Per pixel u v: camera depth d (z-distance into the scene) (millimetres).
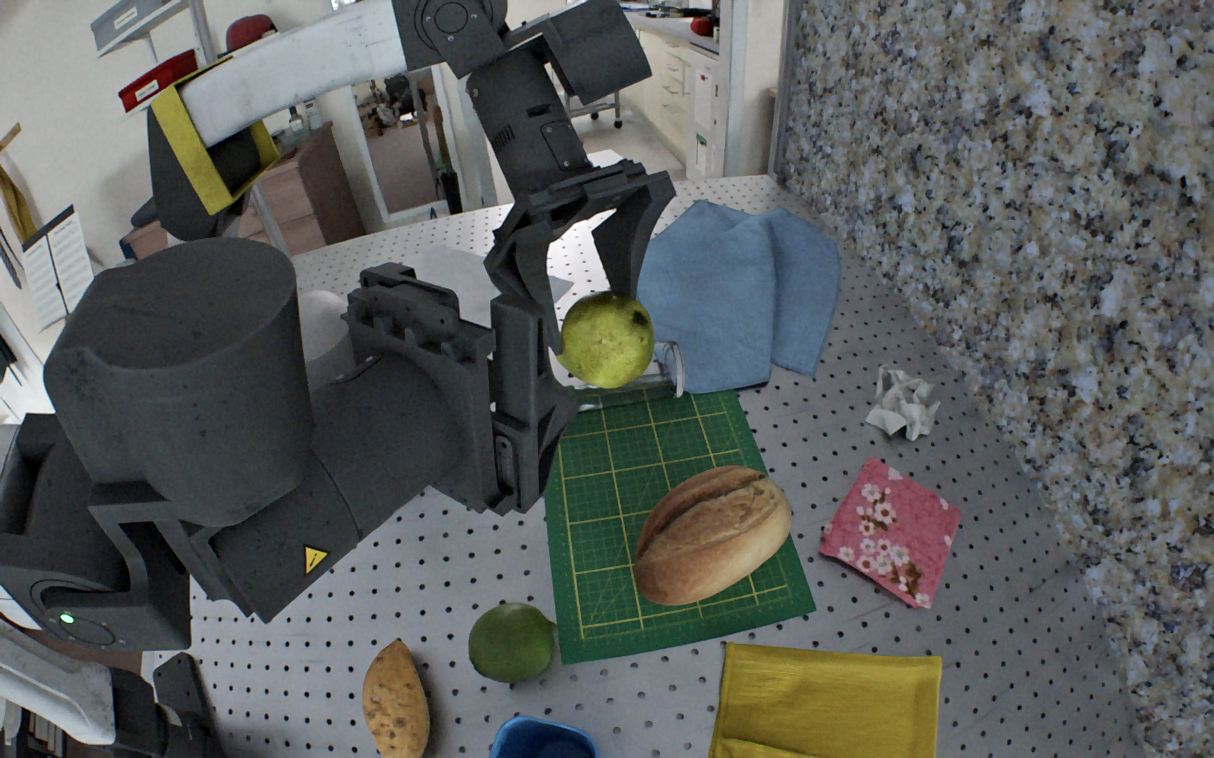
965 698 294
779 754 282
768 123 1880
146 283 78
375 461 153
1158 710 178
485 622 331
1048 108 301
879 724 291
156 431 71
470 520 452
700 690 338
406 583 406
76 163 1014
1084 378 341
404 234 838
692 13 2685
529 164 286
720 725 309
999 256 437
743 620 373
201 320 77
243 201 326
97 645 80
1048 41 261
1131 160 225
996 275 448
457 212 1496
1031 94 315
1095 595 315
